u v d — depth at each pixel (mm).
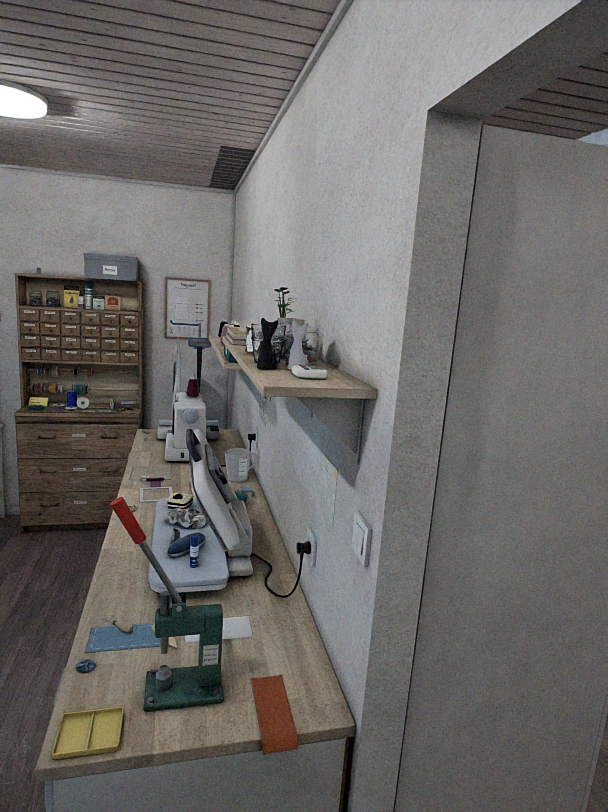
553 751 1268
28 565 3265
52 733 1035
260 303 2553
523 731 1229
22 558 3340
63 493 3647
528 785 1274
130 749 1012
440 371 949
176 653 1285
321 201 1470
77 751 985
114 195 3630
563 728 1258
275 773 1086
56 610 2844
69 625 2729
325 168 1435
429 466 987
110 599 1484
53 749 984
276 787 1094
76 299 3610
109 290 3740
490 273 951
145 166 3215
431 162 861
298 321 1339
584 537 1141
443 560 1067
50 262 3628
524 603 1143
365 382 1097
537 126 2027
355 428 1118
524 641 1167
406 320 911
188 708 1120
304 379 1080
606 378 1062
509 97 767
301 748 1087
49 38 1584
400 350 926
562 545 1132
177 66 1710
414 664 1108
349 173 1227
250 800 1086
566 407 1055
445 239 896
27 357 3546
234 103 2014
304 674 1245
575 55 628
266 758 1072
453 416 998
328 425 1102
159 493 2259
